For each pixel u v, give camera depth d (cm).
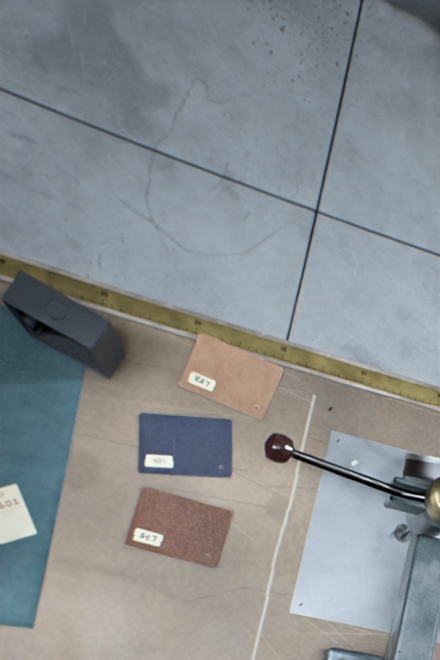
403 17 185.2
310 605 80.4
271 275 169.9
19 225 156.5
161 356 78.7
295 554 80.5
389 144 181.1
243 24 173.8
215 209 167.8
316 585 80.8
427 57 186.0
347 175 177.3
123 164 163.4
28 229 156.8
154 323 78.8
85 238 159.7
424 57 185.8
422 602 64.0
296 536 80.7
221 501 78.9
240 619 78.2
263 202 171.0
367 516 83.1
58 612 73.6
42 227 157.6
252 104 172.6
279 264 170.6
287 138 174.1
